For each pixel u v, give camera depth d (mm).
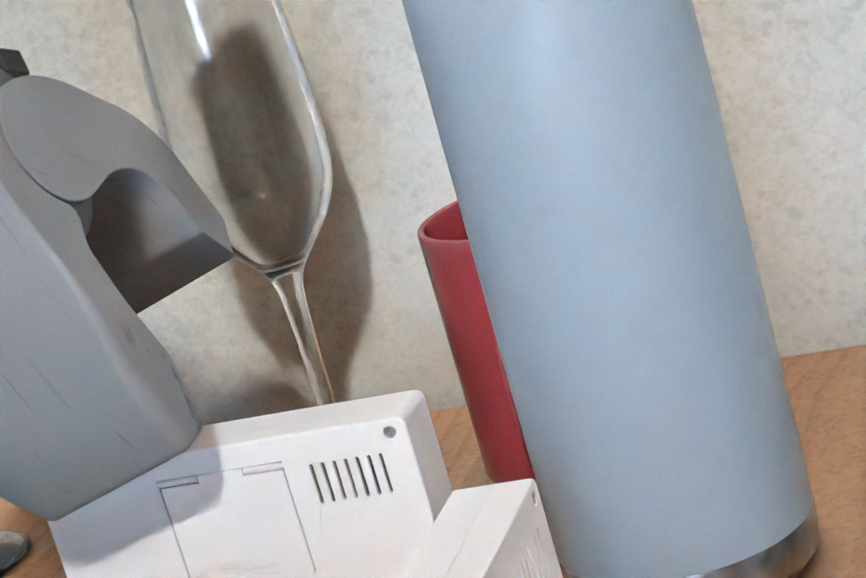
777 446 610
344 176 873
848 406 751
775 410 610
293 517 678
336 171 873
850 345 831
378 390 902
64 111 642
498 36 567
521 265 590
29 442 635
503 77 570
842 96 799
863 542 641
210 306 913
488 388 748
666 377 589
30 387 624
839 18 789
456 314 746
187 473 683
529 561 558
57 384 621
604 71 567
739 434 599
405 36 844
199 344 922
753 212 825
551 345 594
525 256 588
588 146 571
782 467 611
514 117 573
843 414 745
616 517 604
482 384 750
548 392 602
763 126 812
